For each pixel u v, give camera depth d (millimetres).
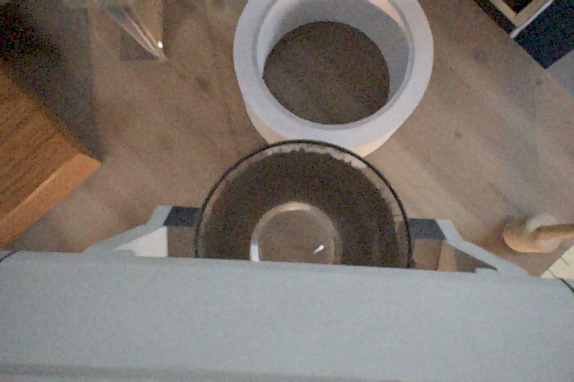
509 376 95
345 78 314
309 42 317
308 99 312
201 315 106
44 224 302
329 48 317
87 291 112
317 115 311
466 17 319
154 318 104
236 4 320
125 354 95
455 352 100
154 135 309
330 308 110
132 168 306
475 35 318
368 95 313
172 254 163
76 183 301
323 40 317
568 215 303
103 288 113
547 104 312
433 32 318
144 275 118
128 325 102
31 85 313
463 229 302
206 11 320
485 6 490
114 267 120
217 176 306
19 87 281
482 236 301
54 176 274
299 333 102
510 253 300
